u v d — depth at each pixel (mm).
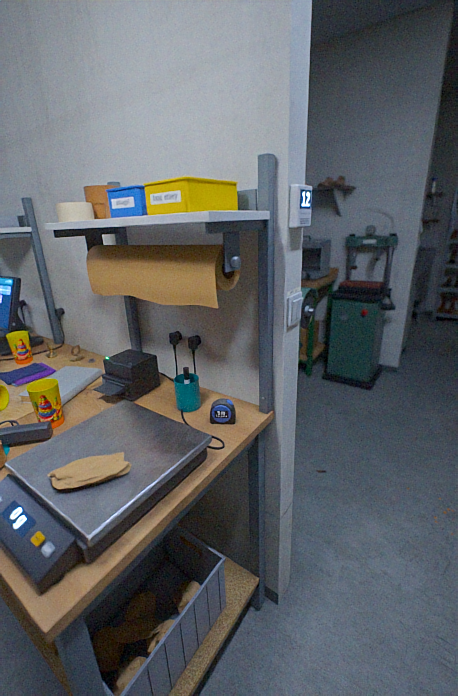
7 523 592
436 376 2953
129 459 695
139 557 643
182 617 870
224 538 1336
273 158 747
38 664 1117
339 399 2655
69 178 1235
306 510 1658
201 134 853
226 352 1028
